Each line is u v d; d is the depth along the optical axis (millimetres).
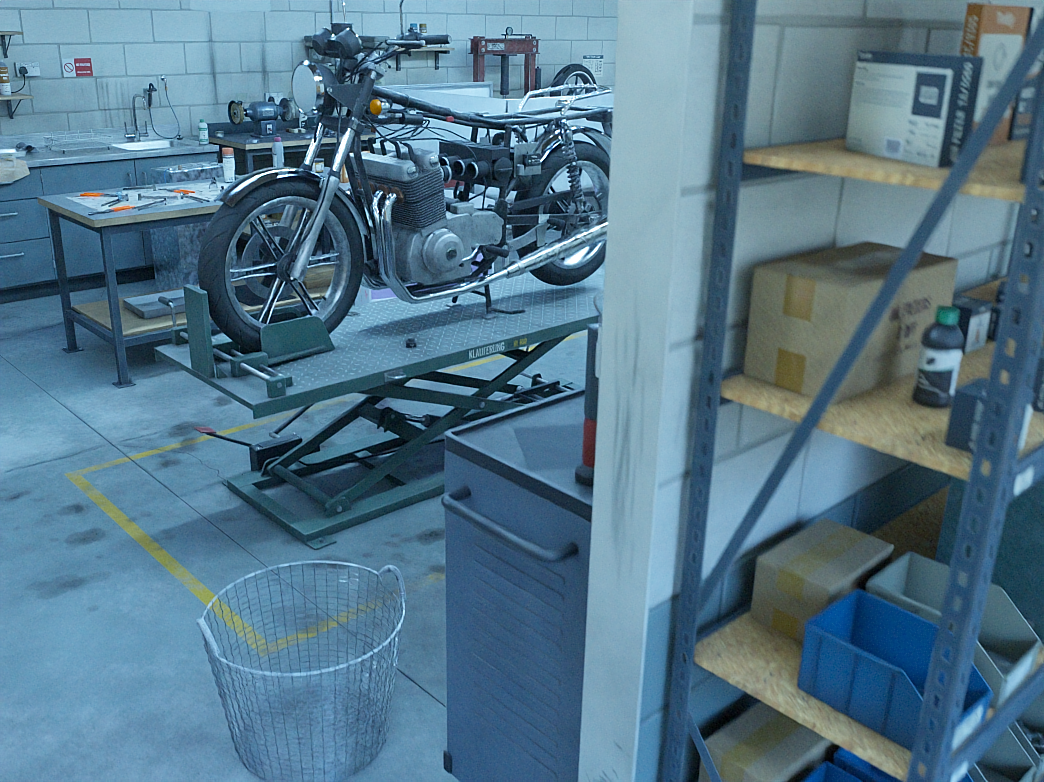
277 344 3514
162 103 7260
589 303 4360
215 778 2475
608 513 1603
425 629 3099
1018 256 1101
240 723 2646
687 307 1447
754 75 1404
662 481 1532
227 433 4499
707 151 1379
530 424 2095
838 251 1564
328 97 3384
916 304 1482
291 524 3636
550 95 9431
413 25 8375
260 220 3418
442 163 3986
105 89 6959
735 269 1504
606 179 4483
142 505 3832
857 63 1365
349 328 3953
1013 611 1604
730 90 1328
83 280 6706
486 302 4115
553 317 4148
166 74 7224
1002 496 1206
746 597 1819
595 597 1675
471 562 2047
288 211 3579
